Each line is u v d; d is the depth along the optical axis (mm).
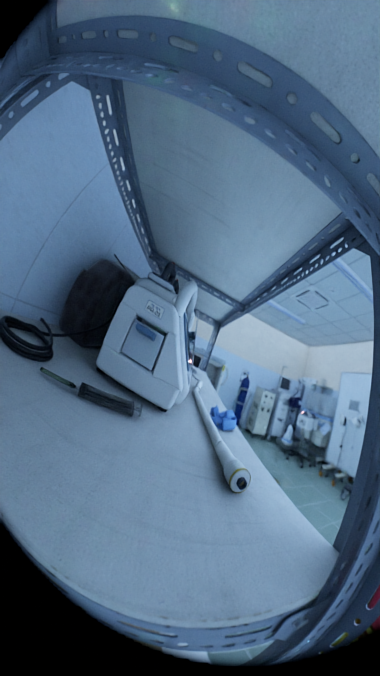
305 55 65
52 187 180
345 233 292
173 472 140
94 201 324
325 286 2299
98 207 349
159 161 316
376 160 100
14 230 120
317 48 59
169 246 659
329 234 323
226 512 112
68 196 232
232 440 305
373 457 78
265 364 4492
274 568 57
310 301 2775
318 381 4184
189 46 73
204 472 167
